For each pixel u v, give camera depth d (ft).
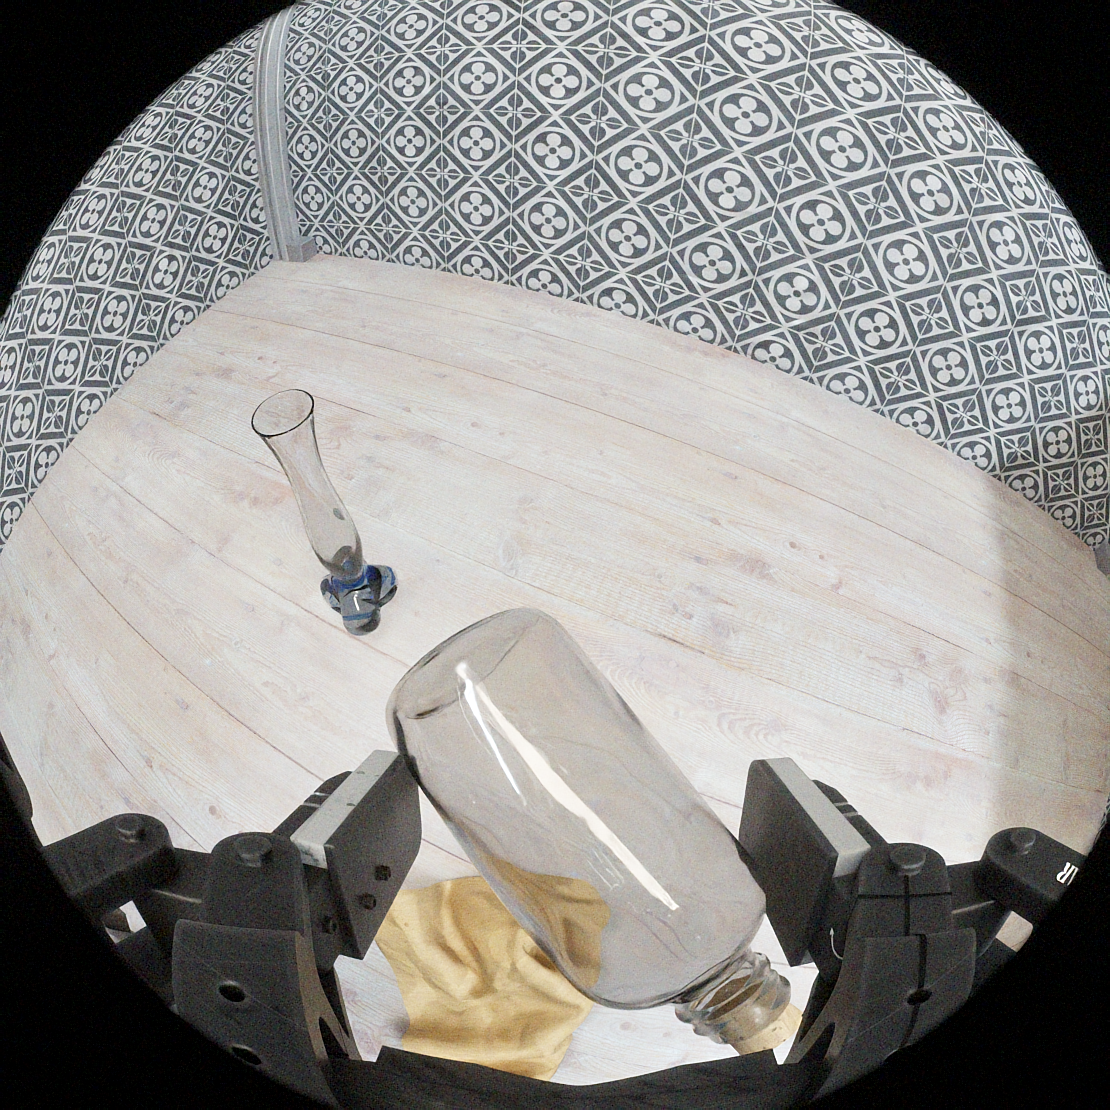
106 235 1.278
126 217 1.338
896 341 1.706
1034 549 1.655
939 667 1.340
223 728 1.115
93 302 1.433
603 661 1.313
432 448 1.672
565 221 1.930
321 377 1.857
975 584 1.525
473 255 2.221
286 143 1.910
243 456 1.615
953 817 1.069
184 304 2.024
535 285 2.240
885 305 1.622
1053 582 1.565
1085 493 1.570
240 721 1.133
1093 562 1.666
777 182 1.460
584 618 1.377
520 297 2.227
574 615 1.379
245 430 1.686
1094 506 1.567
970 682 1.311
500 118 1.620
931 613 1.447
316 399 1.785
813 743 1.210
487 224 2.063
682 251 1.847
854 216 1.420
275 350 1.959
